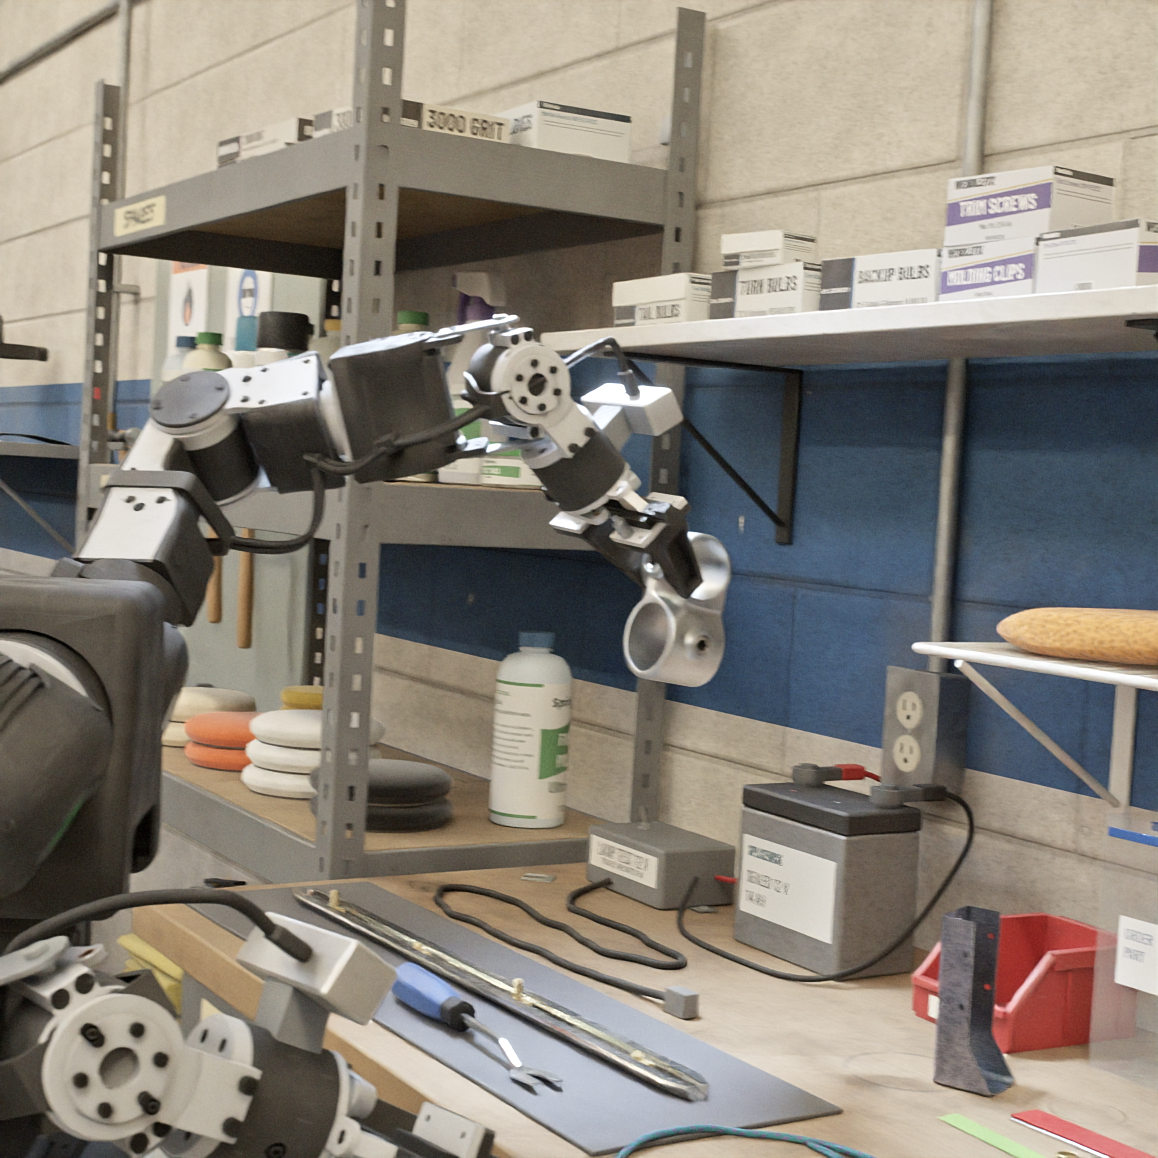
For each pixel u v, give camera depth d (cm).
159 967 251.3
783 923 163.8
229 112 333.8
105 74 396.9
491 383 123.6
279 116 313.8
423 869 194.3
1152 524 152.3
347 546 186.7
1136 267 127.0
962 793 170.5
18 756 79.2
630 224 213.8
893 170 180.4
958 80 172.9
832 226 188.1
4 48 468.6
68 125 419.7
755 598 197.8
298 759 217.4
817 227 190.2
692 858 181.6
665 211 203.7
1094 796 157.0
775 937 164.8
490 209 230.9
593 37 228.2
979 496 169.4
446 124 201.0
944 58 174.6
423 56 267.9
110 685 93.3
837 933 157.6
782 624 193.7
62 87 424.2
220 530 123.4
